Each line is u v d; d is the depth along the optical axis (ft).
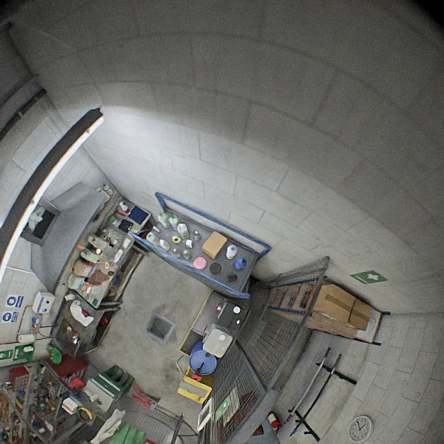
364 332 4.594
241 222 4.776
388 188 1.527
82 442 3.012
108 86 2.136
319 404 5.049
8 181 2.972
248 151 2.456
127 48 1.369
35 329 5.226
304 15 0.564
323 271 3.745
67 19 0.755
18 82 1.700
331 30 0.575
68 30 0.961
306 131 1.668
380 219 1.994
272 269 7.152
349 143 1.453
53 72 1.874
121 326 9.698
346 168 1.752
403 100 0.671
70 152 2.076
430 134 0.673
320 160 1.906
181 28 1.032
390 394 2.485
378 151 1.276
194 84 1.737
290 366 8.849
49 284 4.519
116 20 0.936
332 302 4.403
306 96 1.292
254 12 0.703
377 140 1.188
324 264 3.760
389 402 2.310
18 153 2.916
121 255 7.982
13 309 4.179
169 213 6.609
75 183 5.604
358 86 0.881
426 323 2.656
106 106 2.676
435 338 2.064
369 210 2.022
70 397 4.548
